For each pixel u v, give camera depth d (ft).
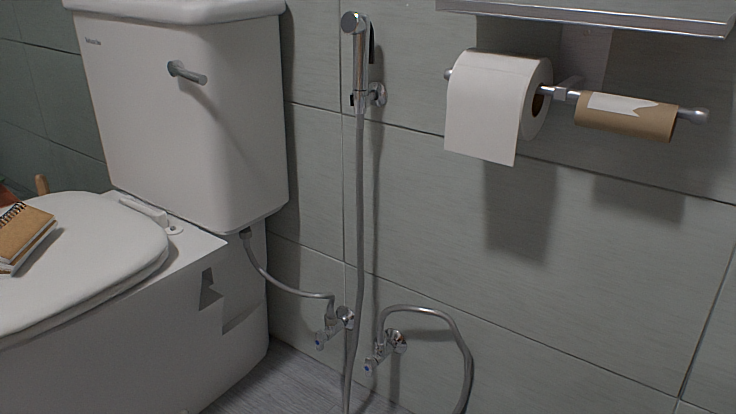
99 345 2.583
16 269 2.479
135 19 2.743
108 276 2.499
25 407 2.513
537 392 2.914
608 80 2.116
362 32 2.519
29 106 5.485
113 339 2.644
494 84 2.012
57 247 2.675
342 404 3.675
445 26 2.443
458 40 2.431
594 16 1.726
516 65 1.998
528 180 2.483
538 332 2.761
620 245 2.335
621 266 2.367
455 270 2.936
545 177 2.428
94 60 3.137
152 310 2.775
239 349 3.731
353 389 3.800
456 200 2.763
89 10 2.921
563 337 2.682
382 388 3.705
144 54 2.810
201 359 3.421
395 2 2.548
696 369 2.331
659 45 1.964
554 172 2.394
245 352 3.804
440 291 3.057
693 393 2.379
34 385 2.438
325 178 3.275
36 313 2.256
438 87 2.581
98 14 2.931
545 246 2.556
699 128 1.986
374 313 3.465
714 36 1.553
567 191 2.390
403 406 3.642
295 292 3.241
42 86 5.132
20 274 2.461
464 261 2.877
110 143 3.395
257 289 3.792
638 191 2.206
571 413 2.830
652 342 2.409
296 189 3.470
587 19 1.742
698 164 2.033
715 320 2.206
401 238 3.084
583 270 2.484
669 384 2.433
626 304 2.418
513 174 2.517
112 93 3.152
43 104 5.264
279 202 3.313
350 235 3.326
